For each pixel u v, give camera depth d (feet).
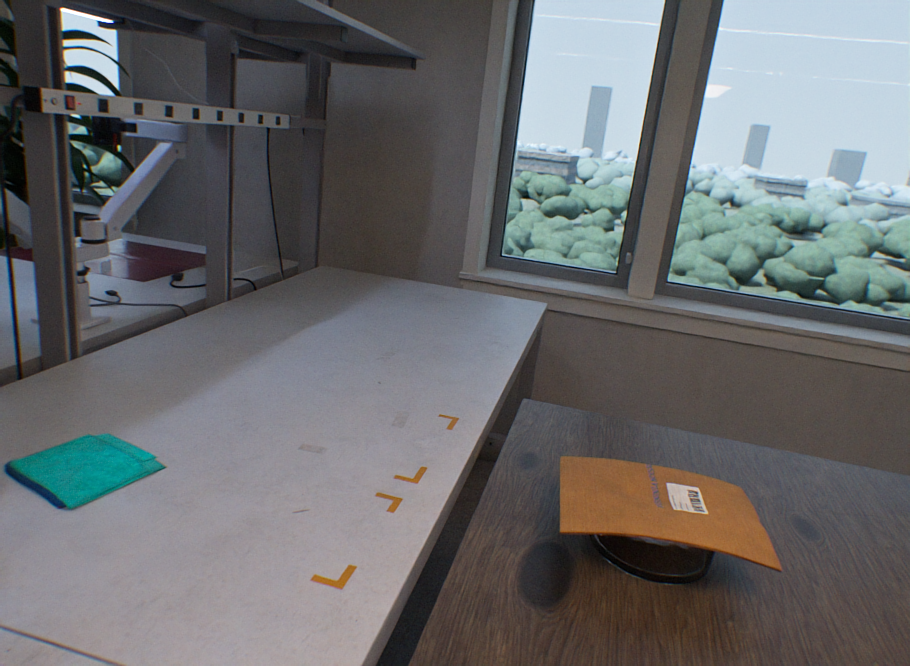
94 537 2.705
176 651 2.190
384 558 2.790
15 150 7.954
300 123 6.986
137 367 4.460
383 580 2.654
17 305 5.430
